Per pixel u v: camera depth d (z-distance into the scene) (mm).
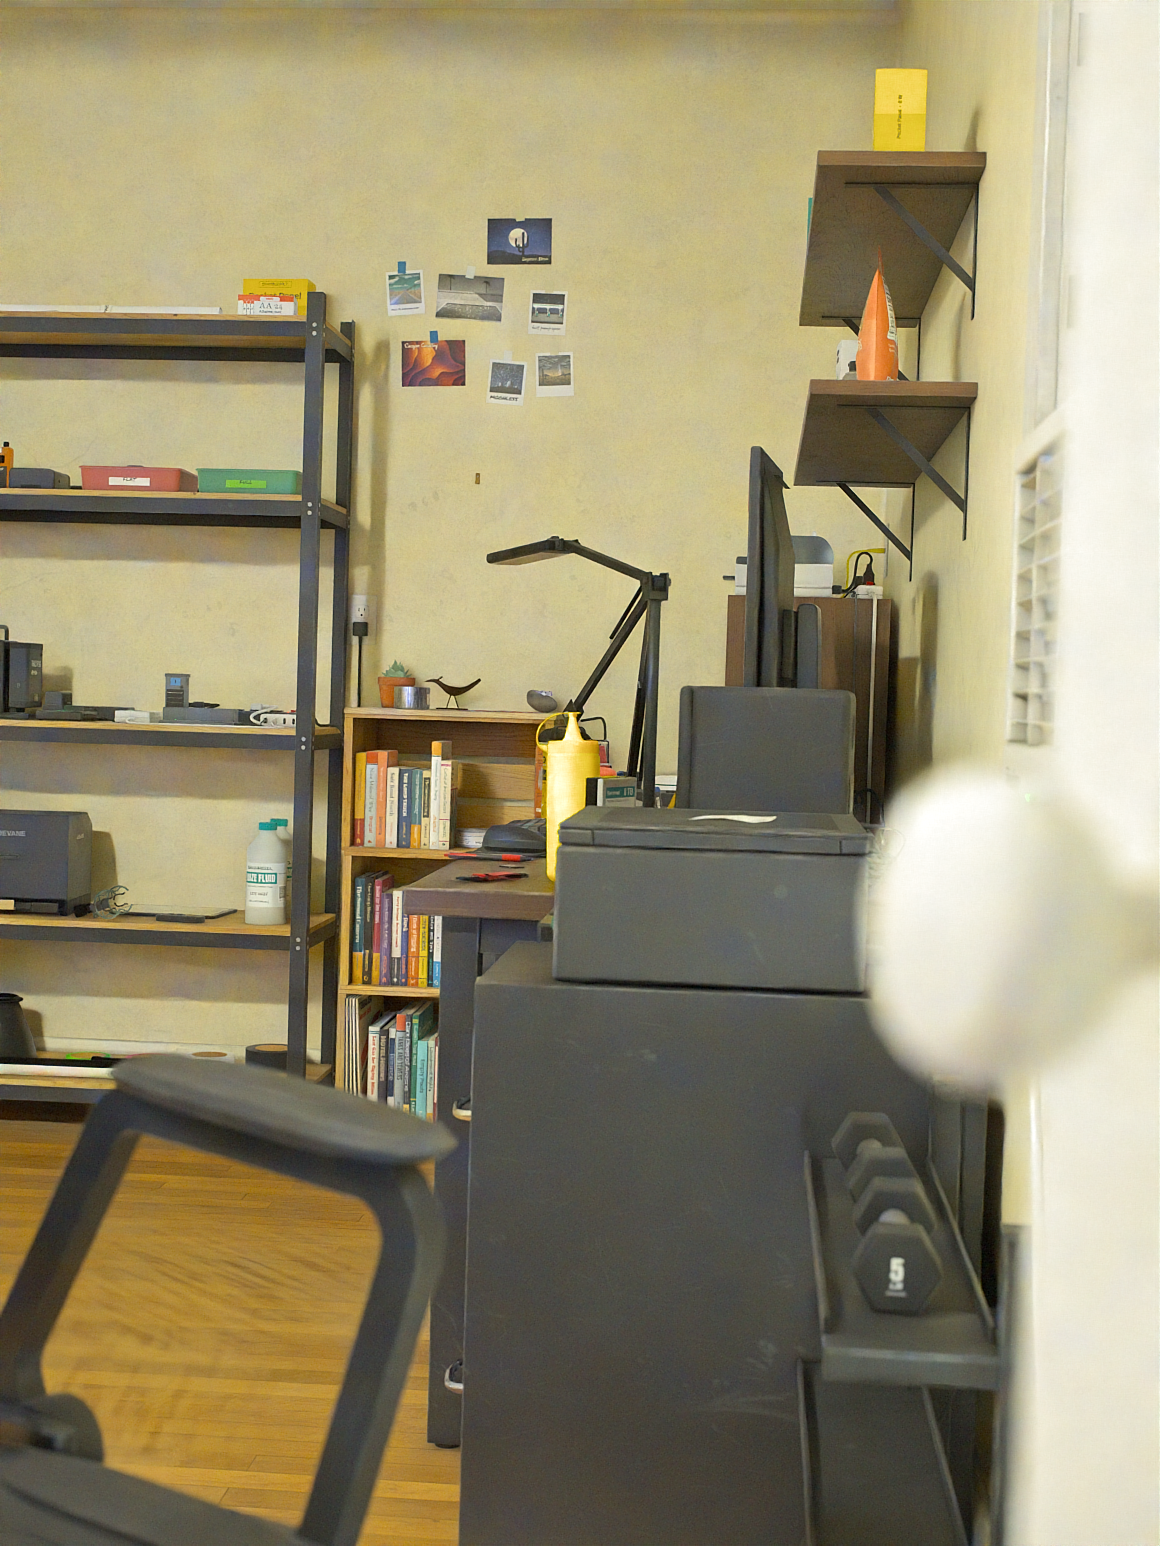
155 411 4874
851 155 2760
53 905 4608
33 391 4897
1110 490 373
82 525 4897
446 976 2724
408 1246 1146
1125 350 369
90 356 4858
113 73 4857
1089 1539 373
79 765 4916
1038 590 1766
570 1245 2261
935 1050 315
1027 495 1901
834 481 3852
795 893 2240
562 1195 2260
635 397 4777
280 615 4863
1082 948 299
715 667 4780
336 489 4820
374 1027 4555
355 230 4820
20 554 4912
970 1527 2233
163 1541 1124
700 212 4751
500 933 2721
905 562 4036
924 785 3414
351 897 4547
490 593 4819
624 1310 2258
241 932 4510
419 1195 1154
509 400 4801
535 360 4794
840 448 3360
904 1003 322
